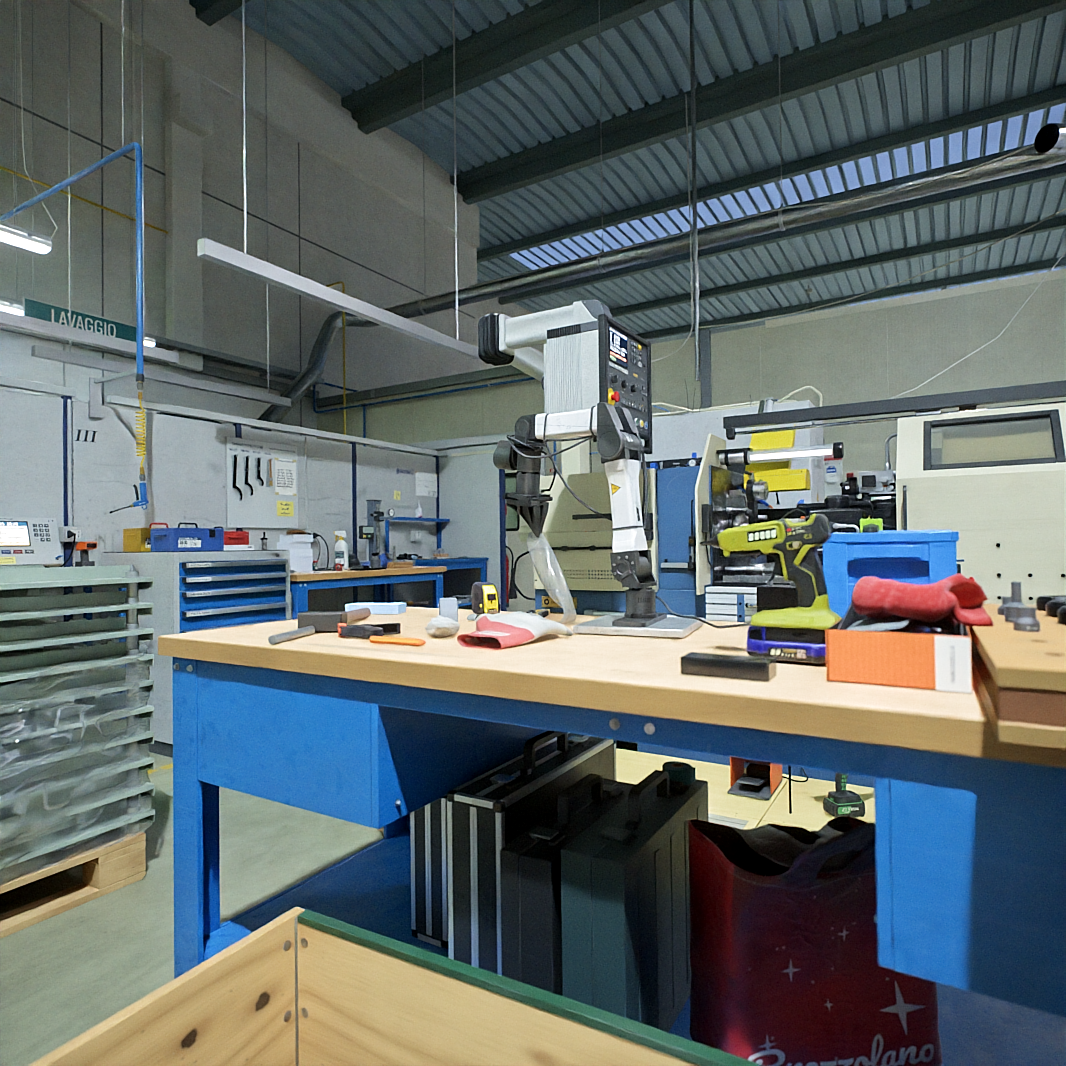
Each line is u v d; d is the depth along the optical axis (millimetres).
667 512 3123
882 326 5598
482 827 1217
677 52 8748
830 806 2341
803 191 12163
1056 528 2272
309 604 5115
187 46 7432
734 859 1178
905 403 2825
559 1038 873
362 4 7919
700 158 11176
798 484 3187
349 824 2647
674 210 12797
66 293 6484
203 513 4403
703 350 6302
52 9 6426
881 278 16263
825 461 5804
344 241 9498
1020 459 2350
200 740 1410
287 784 1273
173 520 4232
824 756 797
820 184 11931
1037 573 2298
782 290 17164
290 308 8695
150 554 3607
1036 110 9636
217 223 7844
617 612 3199
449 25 8196
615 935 1036
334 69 8945
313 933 1082
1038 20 8276
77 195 6582
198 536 3736
